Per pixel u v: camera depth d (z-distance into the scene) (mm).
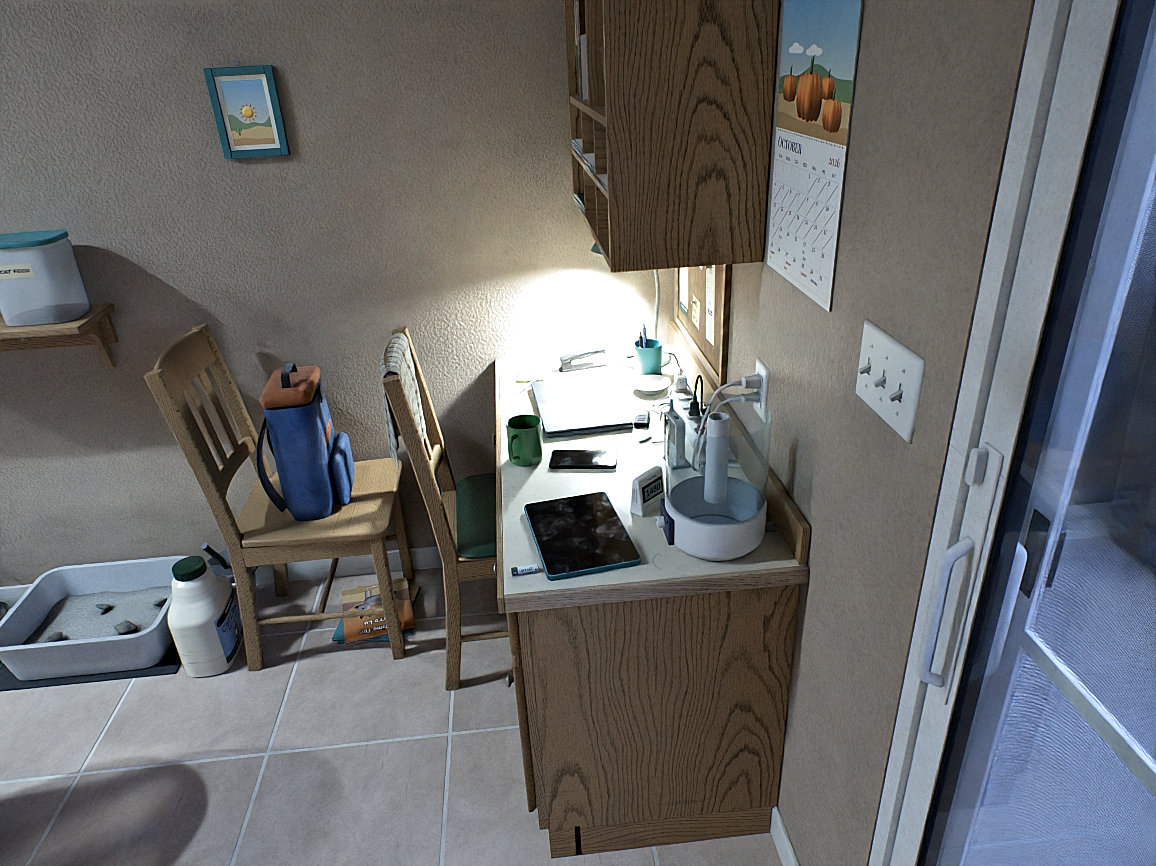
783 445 1471
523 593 1355
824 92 1141
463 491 2245
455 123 2083
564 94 2077
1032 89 708
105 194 2080
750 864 1682
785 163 1324
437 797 1871
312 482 2102
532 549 1473
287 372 2051
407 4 1950
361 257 2217
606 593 1362
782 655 1510
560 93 2075
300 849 1766
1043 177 719
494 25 1989
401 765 1961
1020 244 761
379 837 1783
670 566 1404
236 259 2187
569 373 2251
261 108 2017
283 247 2185
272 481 2373
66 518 2497
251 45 1958
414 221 2187
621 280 2319
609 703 1524
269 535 2104
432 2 1953
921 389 946
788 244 1342
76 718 2156
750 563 1401
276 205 2133
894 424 1010
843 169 1100
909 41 906
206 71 1961
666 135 1371
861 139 1047
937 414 914
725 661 1503
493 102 2069
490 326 2344
